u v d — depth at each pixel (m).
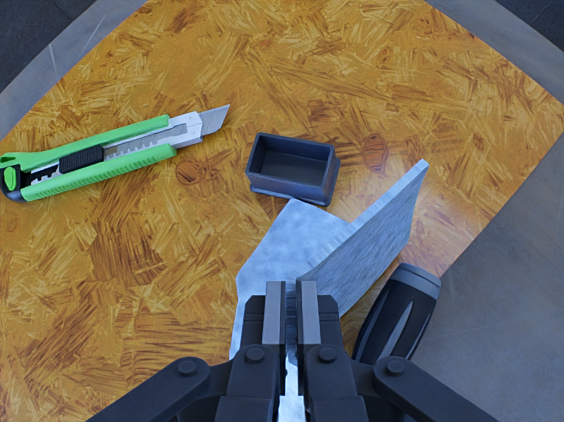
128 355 0.301
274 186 0.303
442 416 0.111
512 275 0.279
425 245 0.292
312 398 0.119
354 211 0.305
